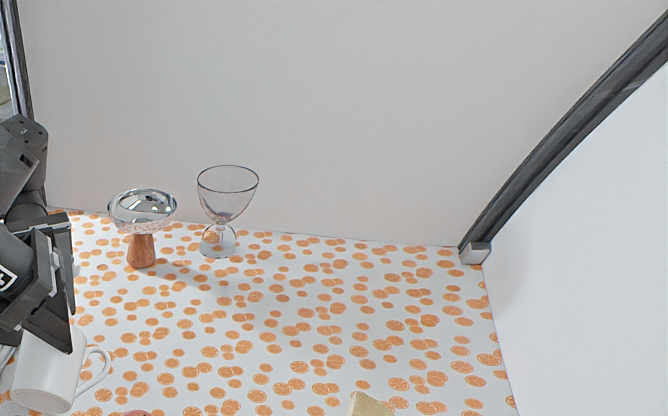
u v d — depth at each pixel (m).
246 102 0.875
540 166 0.830
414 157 0.866
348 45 0.792
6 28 0.894
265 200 0.989
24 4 0.882
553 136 0.804
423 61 0.789
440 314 0.832
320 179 0.929
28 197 0.636
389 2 0.761
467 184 0.877
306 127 0.875
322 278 0.916
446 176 0.875
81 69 0.920
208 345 0.817
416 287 0.882
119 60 0.890
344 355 0.783
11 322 0.495
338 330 0.822
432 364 0.760
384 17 0.769
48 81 0.953
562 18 0.759
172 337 0.836
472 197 0.889
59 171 1.083
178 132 0.946
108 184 1.069
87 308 0.901
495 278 0.848
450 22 0.765
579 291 0.669
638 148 0.709
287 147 0.907
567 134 0.800
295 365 0.775
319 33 0.791
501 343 0.773
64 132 1.016
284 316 0.853
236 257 0.977
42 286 0.466
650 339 0.571
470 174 0.867
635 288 0.609
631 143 0.723
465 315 0.826
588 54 0.776
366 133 0.858
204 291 0.913
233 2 0.794
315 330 0.825
